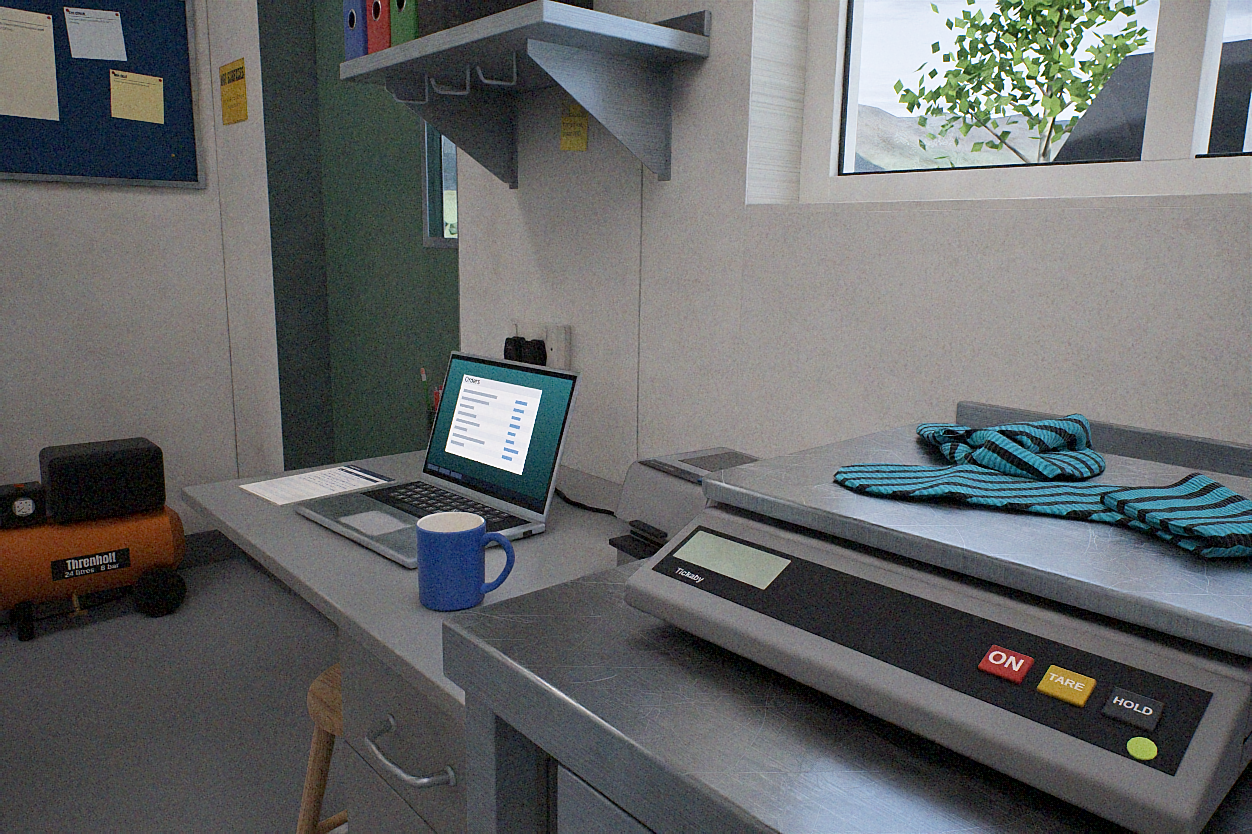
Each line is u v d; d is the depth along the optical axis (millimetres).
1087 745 407
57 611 2757
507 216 1736
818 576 556
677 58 1313
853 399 1178
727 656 568
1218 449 847
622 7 1426
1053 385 978
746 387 1318
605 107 1299
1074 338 956
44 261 2717
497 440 1389
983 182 1135
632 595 606
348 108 2566
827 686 494
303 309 2794
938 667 469
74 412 2832
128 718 2159
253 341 2921
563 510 1400
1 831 1747
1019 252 990
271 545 1220
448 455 1467
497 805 617
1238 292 839
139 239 2876
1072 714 422
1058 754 408
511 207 1723
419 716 938
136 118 2805
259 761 1993
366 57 1465
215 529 3175
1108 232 919
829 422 1211
